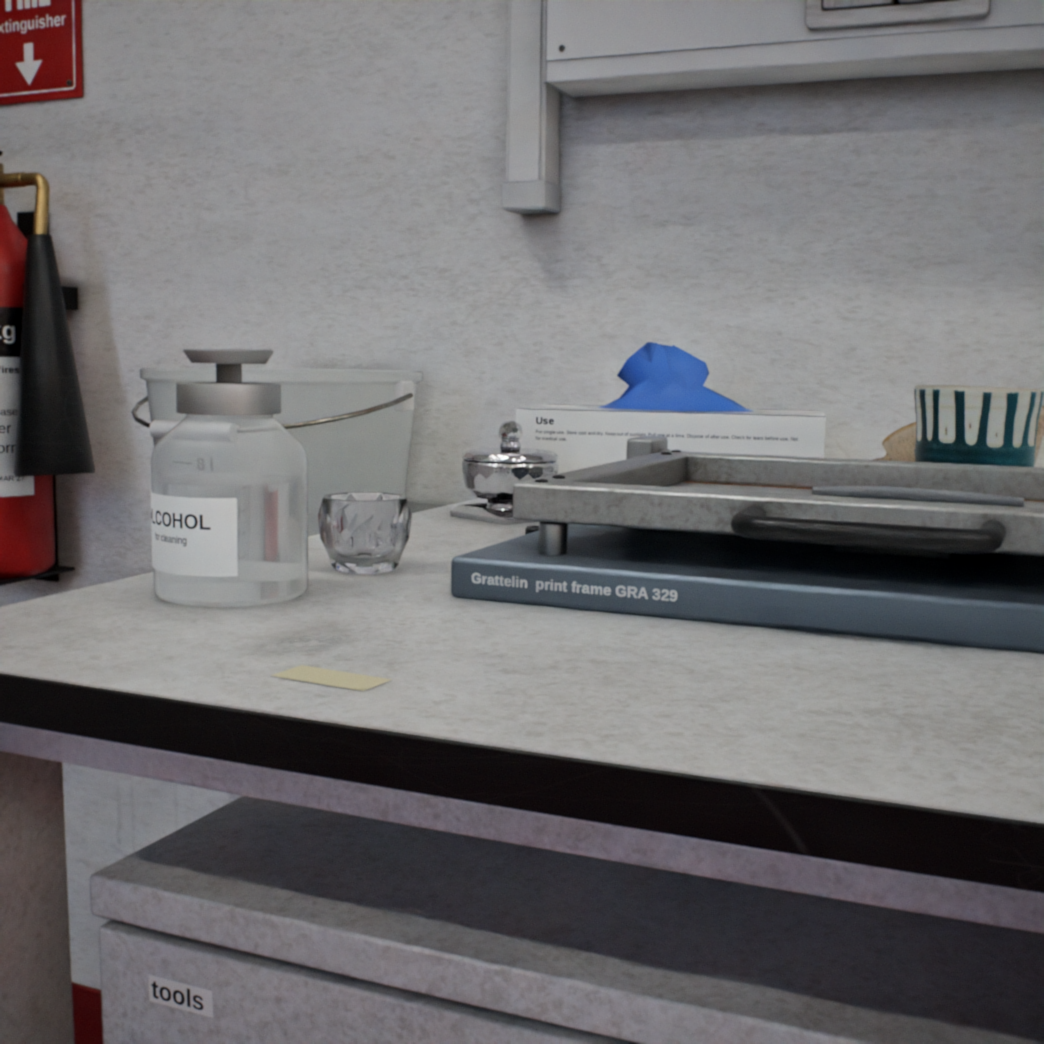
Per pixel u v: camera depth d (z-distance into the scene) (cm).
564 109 115.7
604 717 40.4
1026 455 79.1
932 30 95.8
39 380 129.1
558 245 117.4
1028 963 47.3
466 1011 47.9
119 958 54.2
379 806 44.6
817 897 53.1
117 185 136.2
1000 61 97.5
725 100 109.9
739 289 111.4
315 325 128.5
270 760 40.6
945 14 94.5
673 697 42.9
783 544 65.3
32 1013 55.0
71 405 130.5
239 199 130.4
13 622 53.0
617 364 116.5
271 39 126.8
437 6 119.4
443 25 119.4
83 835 148.8
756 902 52.5
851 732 39.1
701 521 57.0
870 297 107.1
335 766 39.6
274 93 127.4
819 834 33.8
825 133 107.0
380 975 48.8
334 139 125.3
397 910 51.3
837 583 54.0
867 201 106.3
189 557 56.3
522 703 41.9
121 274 137.3
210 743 41.5
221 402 56.5
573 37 106.9
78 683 43.5
